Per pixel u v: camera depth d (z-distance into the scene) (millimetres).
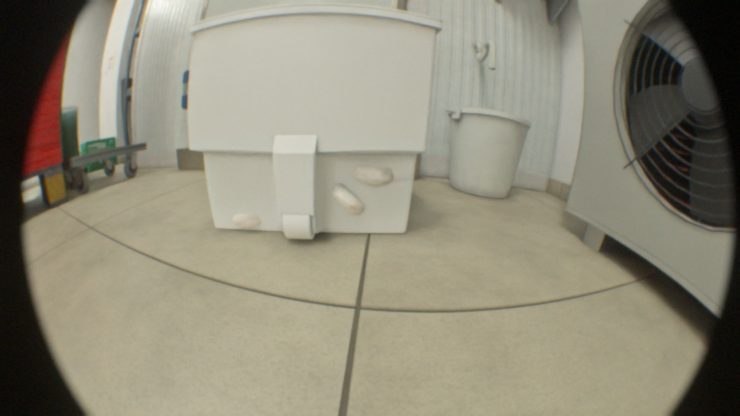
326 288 190
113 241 166
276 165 215
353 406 88
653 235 144
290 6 155
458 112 544
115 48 688
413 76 210
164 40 565
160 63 617
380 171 257
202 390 71
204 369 85
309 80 196
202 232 253
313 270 214
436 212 423
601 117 245
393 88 213
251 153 242
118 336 66
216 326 121
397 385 104
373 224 304
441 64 684
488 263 247
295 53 182
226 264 197
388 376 110
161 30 533
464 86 710
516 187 840
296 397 88
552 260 252
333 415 81
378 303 177
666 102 103
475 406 85
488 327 149
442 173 826
